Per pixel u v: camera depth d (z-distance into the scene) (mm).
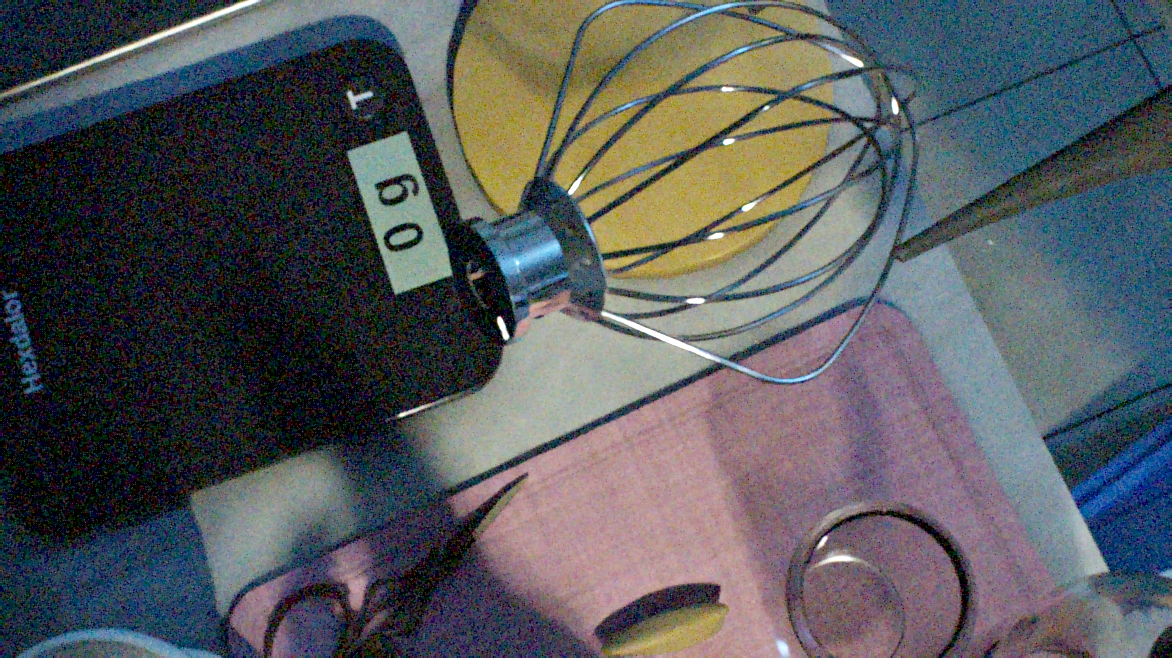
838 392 596
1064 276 1555
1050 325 1542
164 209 603
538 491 587
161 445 579
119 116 614
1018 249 1562
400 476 594
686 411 595
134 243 600
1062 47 1619
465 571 580
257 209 603
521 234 411
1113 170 428
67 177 607
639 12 630
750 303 610
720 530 583
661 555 581
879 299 610
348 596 574
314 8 644
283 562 586
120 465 577
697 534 583
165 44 641
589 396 601
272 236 600
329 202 603
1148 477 1350
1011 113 1600
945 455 590
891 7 1632
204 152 609
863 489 587
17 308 593
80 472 577
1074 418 1518
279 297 594
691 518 584
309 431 580
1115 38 1621
